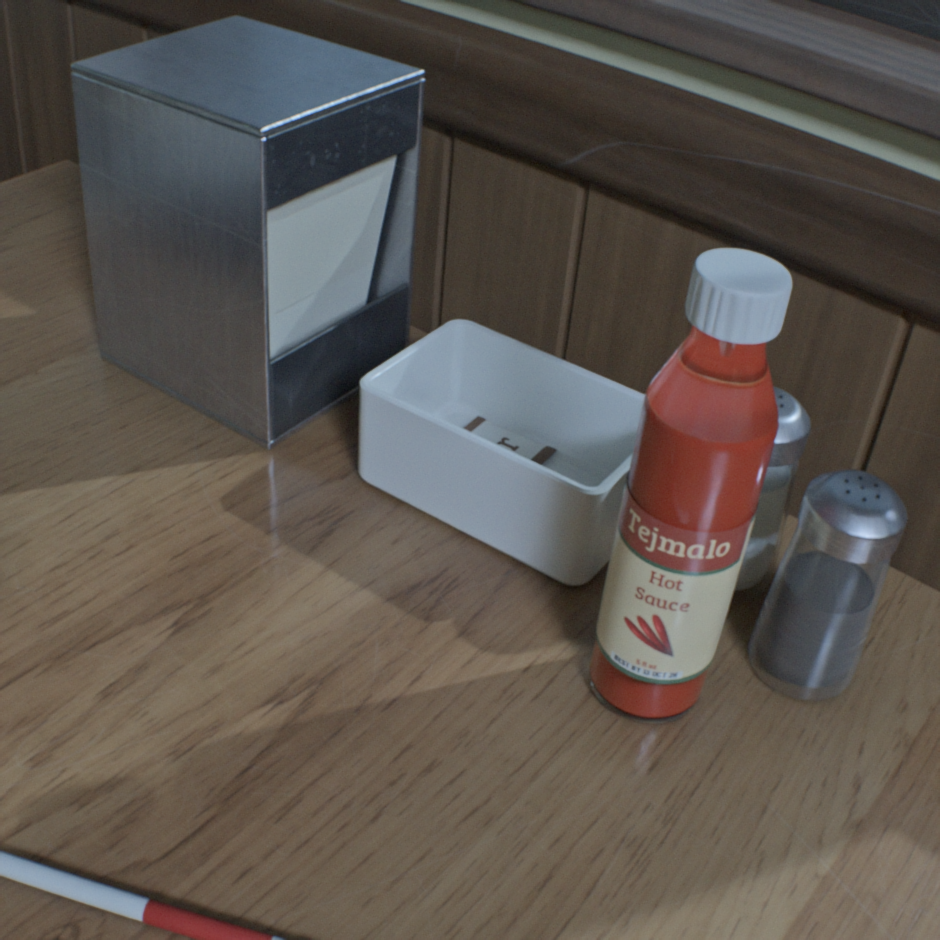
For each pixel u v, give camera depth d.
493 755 0.398
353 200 0.509
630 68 0.547
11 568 0.447
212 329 0.503
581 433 0.516
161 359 0.537
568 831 0.376
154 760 0.383
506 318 0.667
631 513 0.368
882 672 0.443
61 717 0.393
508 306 0.662
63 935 0.328
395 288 0.564
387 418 0.477
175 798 0.372
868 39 0.498
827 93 0.476
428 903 0.350
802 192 0.501
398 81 0.483
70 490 0.488
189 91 0.455
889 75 0.458
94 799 0.368
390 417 0.476
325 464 0.516
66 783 0.371
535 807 0.382
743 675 0.437
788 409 0.426
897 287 0.499
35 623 0.426
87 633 0.425
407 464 0.484
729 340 0.323
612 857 0.369
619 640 0.395
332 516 0.489
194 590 0.448
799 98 0.501
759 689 0.432
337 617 0.443
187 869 0.351
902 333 0.519
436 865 0.361
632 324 0.612
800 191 0.502
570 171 0.584
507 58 0.565
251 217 0.454
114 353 0.558
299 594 0.451
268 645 0.429
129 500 0.486
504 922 0.347
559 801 0.385
